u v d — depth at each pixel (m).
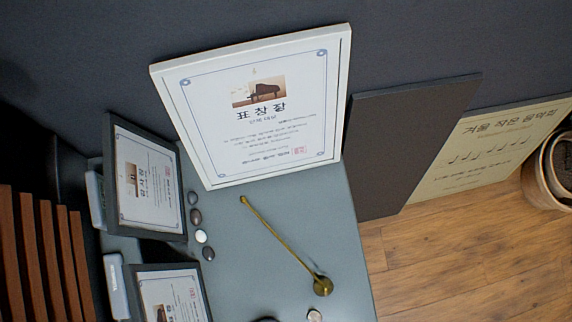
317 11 0.470
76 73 0.479
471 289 1.410
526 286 1.406
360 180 1.083
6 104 0.499
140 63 0.496
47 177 0.604
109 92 0.546
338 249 0.723
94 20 0.394
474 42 0.612
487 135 1.073
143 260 0.716
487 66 0.715
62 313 0.464
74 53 0.439
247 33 0.487
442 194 1.472
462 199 1.494
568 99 0.976
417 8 0.496
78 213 0.577
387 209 1.390
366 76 0.669
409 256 1.444
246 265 0.716
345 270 0.714
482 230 1.464
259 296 0.703
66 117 0.583
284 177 0.754
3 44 0.381
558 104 0.991
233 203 0.743
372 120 0.801
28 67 0.436
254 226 0.733
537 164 1.324
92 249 0.697
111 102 0.575
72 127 0.621
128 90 0.554
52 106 0.540
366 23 0.513
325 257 0.719
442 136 0.936
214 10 0.430
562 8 0.536
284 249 0.723
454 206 1.488
